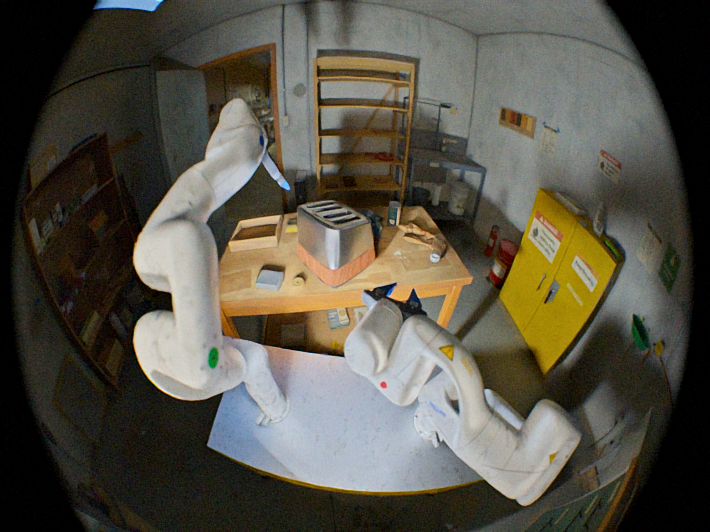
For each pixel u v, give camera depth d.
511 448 0.195
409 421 0.660
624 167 0.503
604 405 0.705
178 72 1.220
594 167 0.850
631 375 0.460
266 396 0.557
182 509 0.632
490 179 2.403
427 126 2.586
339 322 1.481
